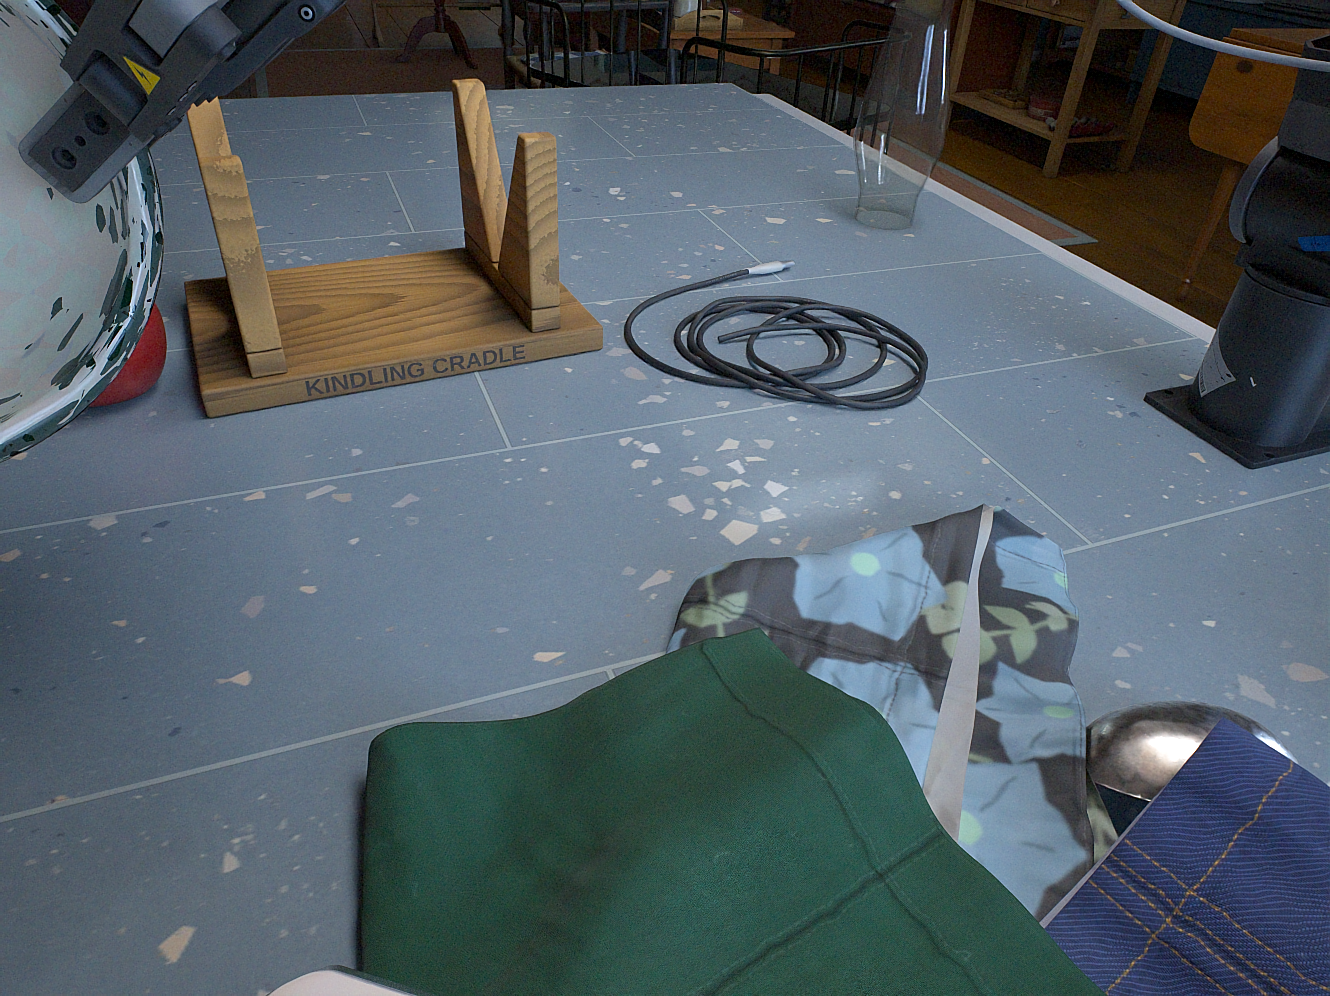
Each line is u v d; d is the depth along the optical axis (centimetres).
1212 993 23.3
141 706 31.2
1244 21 441.6
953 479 45.4
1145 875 25.2
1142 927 24.6
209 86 24.7
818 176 85.9
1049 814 28.4
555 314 52.3
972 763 30.3
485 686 32.8
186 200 71.7
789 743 27.9
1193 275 275.4
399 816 26.3
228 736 30.4
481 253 58.5
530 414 48.2
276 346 46.1
